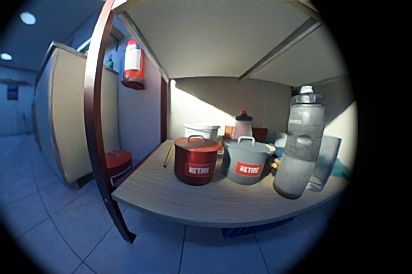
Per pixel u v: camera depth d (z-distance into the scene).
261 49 0.163
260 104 0.439
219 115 0.531
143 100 0.666
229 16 0.104
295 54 0.103
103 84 0.553
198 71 0.398
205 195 0.153
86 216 0.240
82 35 0.853
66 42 1.069
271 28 0.084
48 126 0.260
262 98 0.429
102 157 0.172
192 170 0.179
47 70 0.245
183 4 0.099
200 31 0.168
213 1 0.081
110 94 0.630
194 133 0.346
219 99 0.518
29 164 0.373
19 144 0.615
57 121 0.294
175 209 0.127
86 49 0.663
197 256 0.142
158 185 0.189
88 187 0.416
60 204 0.235
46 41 0.768
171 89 0.596
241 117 0.260
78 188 0.373
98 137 0.164
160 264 0.123
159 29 0.170
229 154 0.197
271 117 0.422
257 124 0.461
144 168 0.258
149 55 0.276
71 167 0.354
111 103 0.651
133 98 0.689
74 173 0.366
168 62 0.334
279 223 0.130
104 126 0.600
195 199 0.146
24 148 0.576
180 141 0.241
